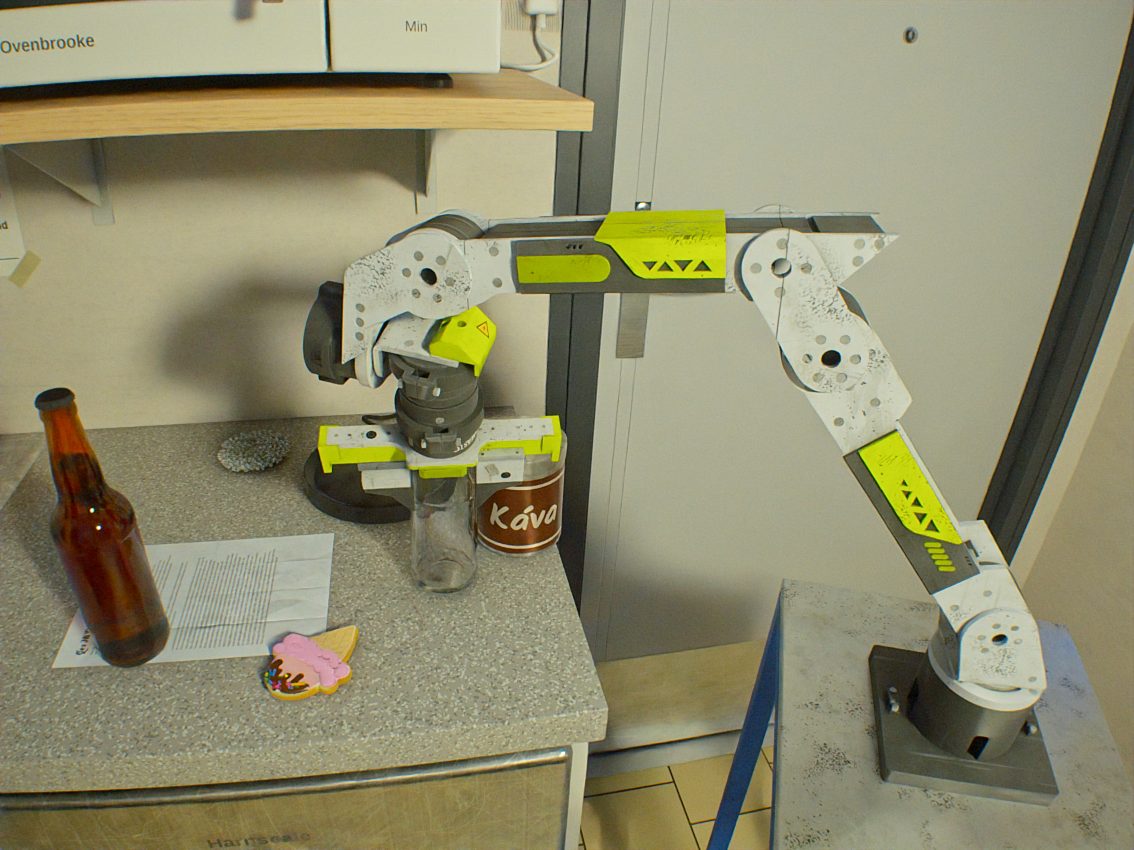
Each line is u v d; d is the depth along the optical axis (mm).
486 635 652
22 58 407
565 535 1168
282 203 845
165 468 849
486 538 752
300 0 432
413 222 891
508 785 611
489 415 1010
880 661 643
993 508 1427
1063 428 1313
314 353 497
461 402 519
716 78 936
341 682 589
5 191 759
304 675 585
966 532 533
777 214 453
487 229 489
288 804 567
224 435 923
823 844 500
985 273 1177
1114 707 1287
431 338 494
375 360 496
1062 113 1063
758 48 928
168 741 524
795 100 972
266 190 834
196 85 537
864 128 1012
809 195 1044
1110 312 1210
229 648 613
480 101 470
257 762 536
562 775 620
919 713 574
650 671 1460
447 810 611
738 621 1448
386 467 581
